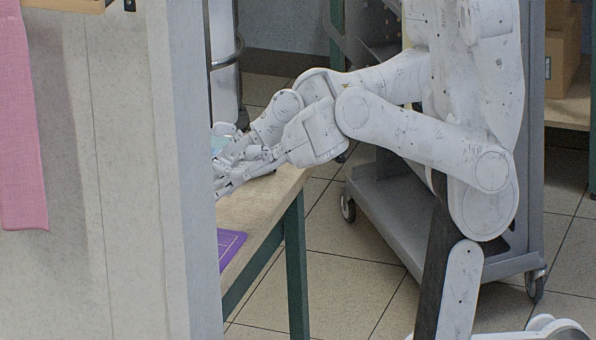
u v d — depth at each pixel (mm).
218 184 3513
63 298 3228
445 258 3626
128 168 3061
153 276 3121
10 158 2973
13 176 2986
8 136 2957
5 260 3256
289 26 6416
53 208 3164
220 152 3534
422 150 3325
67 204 3147
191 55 3010
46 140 3116
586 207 5465
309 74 3539
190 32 2997
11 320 3302
